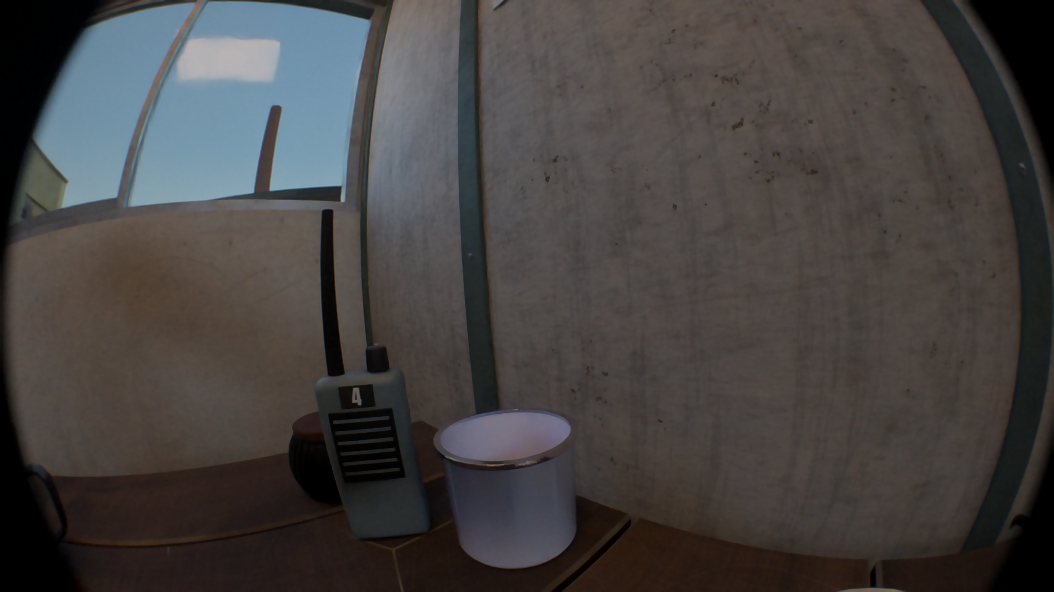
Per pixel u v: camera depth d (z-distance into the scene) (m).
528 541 0.148
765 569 0.109
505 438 0.227
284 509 0.184
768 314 0.152
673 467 0.199
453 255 0.380
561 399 0.272
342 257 0.653
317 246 0.609
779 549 0.137
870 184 0.098
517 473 0.146
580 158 0.236
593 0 0.201
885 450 0.096
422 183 0.436
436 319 0.424
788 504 0.138
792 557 0.108
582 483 0.261
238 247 0.477
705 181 0.171
